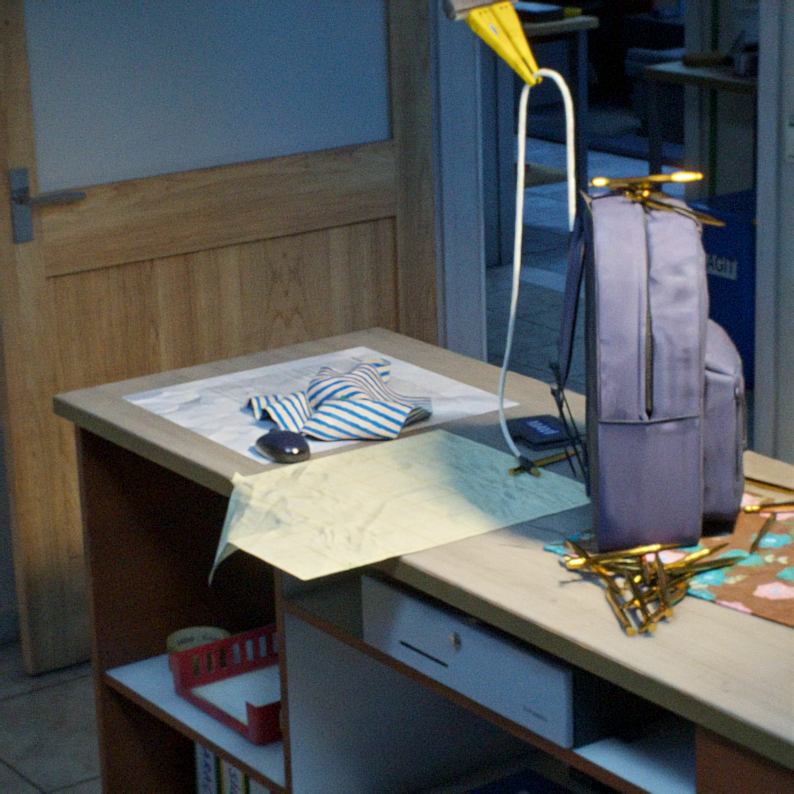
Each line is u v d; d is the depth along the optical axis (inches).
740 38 260.62
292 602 122.33
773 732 90.58
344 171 199.12
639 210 108.75
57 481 189.59
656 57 401.64
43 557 190.42
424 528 113.88
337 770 127.79
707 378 108.50
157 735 146.71
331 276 201.42
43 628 191.93
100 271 188.19
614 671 98.14
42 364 186.40
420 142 203.05
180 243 191.31
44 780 174.02
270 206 195.57
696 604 103.34
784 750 90.12
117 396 137.96
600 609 103.14
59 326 187.15
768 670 96.12
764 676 95.55
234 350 197.33
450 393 136.23
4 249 182.22
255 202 194.62
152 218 189.26
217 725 135.16
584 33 339.53
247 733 132.84
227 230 193.65
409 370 141.24
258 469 123.79
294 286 199.42
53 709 186.40
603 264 106.39
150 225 189.30
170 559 144.31
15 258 182.94
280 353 146.00
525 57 115.19
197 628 144.91
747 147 277.57
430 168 204.29
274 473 122.93
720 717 92.94
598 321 106.30
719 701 93.32
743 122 277.30
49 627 192.24
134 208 188.10
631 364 106.32
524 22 337.04
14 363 184.94
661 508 108.38
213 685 140.07
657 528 108.63
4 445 187.73
